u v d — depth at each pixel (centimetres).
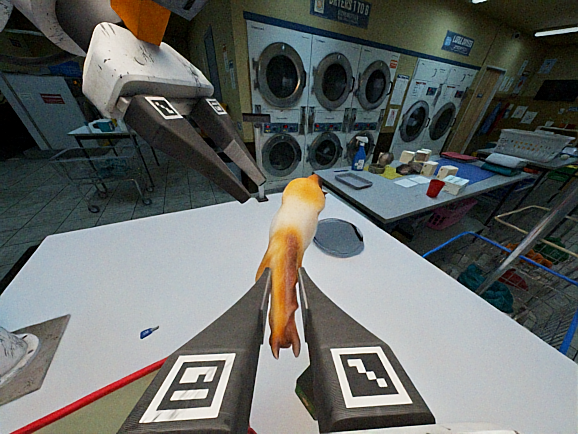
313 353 7.4
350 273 68.7
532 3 287.0
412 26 283.4
